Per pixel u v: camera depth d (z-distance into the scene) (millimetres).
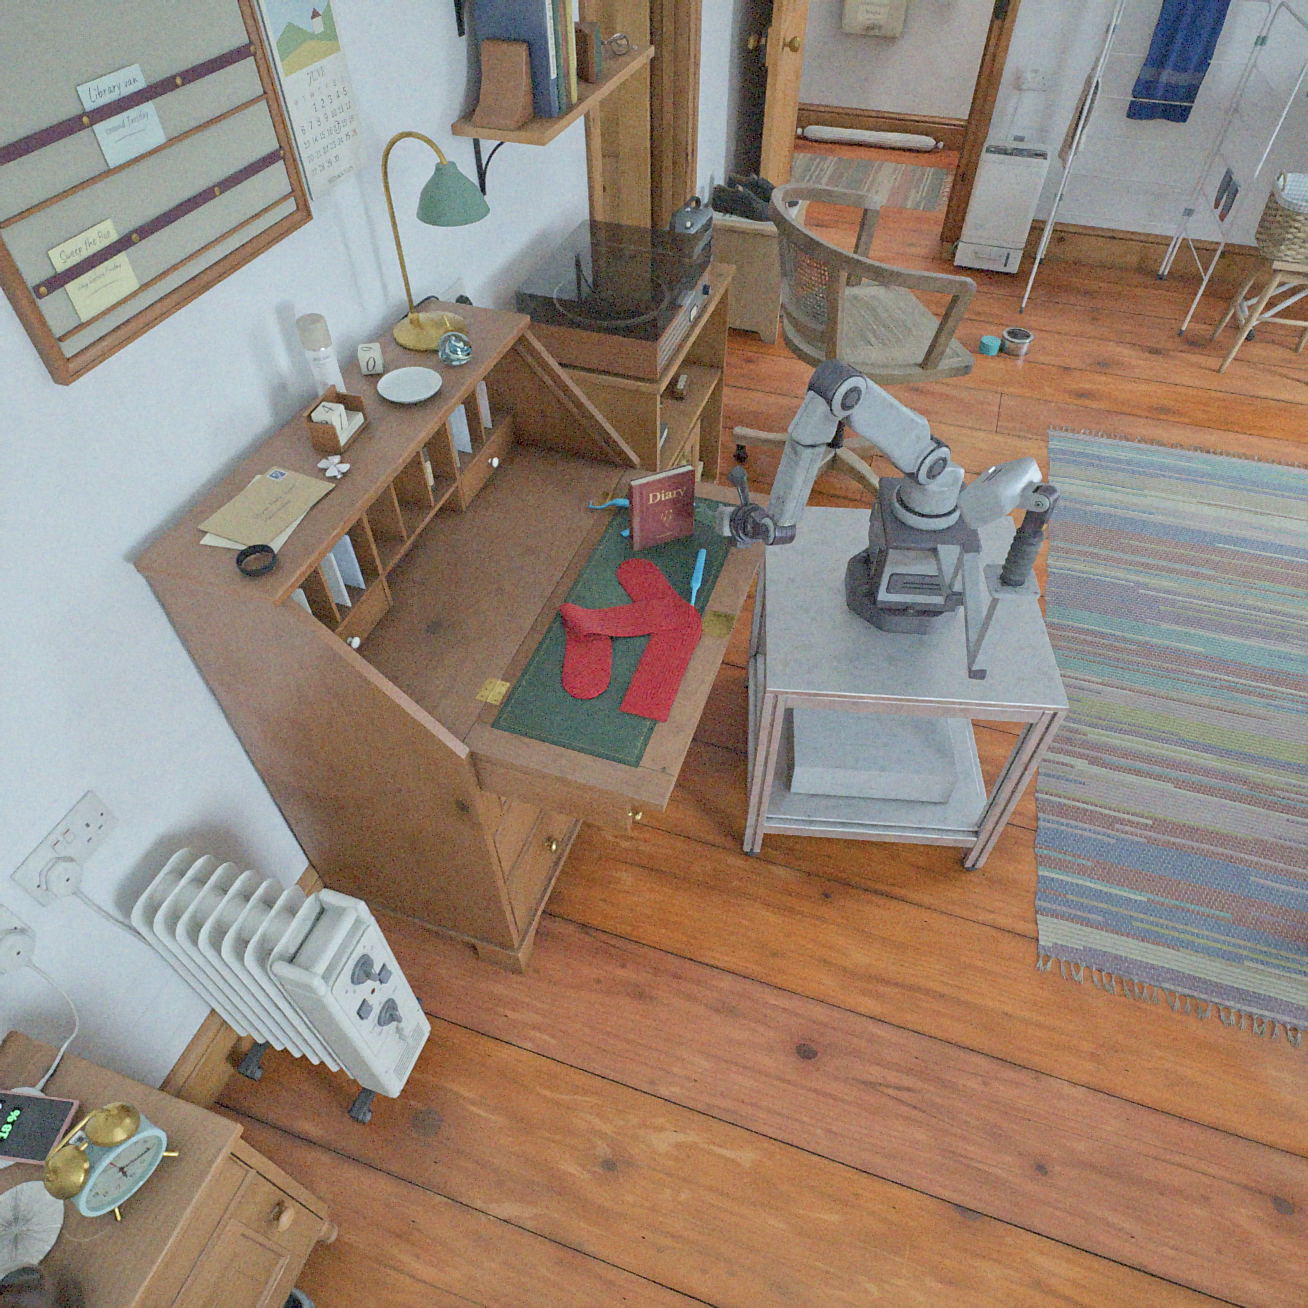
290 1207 1280
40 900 1219
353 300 1572
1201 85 3607
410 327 1612
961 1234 1564
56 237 1013
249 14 1191
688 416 2454
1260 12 3398
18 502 1060
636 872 2042
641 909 1980
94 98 1014
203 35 1135
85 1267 1017
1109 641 2528
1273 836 2099
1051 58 3700
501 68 1685
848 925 1954
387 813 1542
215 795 1532
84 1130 1027
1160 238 4023
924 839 1959
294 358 1462
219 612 1246
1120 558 2769
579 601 1556
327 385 1421
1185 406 3362
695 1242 1556
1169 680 2429
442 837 1539
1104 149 3864
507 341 1620
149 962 1472
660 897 2000
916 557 1591
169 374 1228
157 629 1317
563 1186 1614
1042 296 3968
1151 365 3565
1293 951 1908
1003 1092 1722
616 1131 1675
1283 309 3885
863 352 2524
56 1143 1088
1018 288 4021
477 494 1762
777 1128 1679
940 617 1693
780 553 1876
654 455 2147
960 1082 1734
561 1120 1688
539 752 1336
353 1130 1677
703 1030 1802
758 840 2013
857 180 4889
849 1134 1672
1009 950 1916
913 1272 1526
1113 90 3709
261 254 1310
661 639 1488
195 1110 1129
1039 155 3757
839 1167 1635
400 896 1806
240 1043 1748
